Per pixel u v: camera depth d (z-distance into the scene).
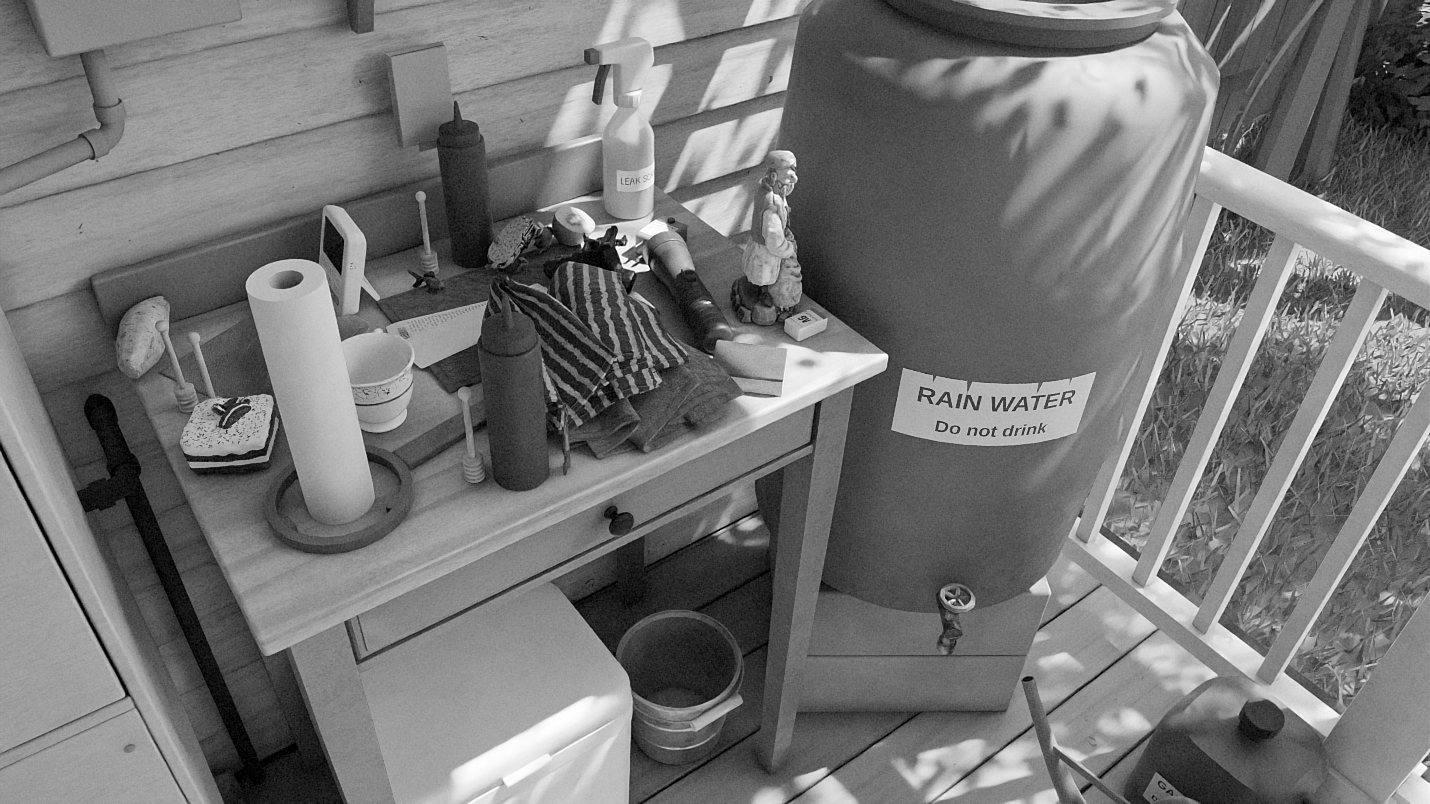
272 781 1.702
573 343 1.094
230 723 1.585
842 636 1.717
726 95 1.570
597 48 1.285
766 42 1.569
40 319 1.149
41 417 0.989
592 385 1.071
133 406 1.269
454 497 1.015
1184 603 1.886
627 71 1.314
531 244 1.372
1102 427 1.423
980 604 1.587
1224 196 1.486
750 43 1.552
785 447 1.242
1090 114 1.106
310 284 0.843
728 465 1.192
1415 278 1.314
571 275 1.164
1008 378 1.281
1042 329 1.235
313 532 0.972
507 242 1.276
